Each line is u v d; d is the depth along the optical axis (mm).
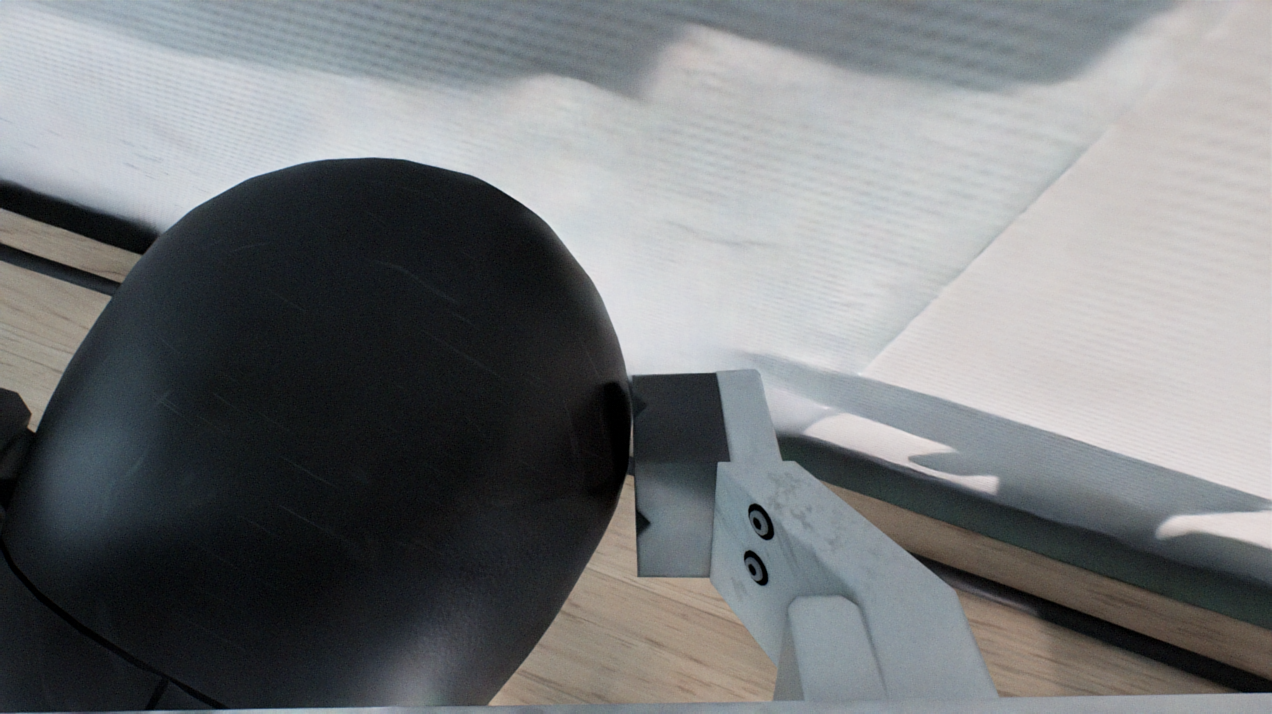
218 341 80
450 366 83
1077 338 146
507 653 89
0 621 83
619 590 290
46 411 86
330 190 87
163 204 306
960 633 62
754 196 137
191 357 80
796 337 199
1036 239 119
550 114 135
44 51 191
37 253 354
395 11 121
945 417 218
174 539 79
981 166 107
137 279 85
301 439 80
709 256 169
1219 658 265
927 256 136
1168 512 230
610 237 178
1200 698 51
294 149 196
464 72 131
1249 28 74
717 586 89
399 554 81
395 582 81
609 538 295
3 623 82
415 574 82
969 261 133
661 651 283
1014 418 199
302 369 80
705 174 136
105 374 81
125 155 257
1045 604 269
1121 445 191
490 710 51
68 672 80
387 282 84
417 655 83
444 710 51
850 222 134
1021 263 128
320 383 80
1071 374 162
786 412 276
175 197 288
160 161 249
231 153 216
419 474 81
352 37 133
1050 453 216
